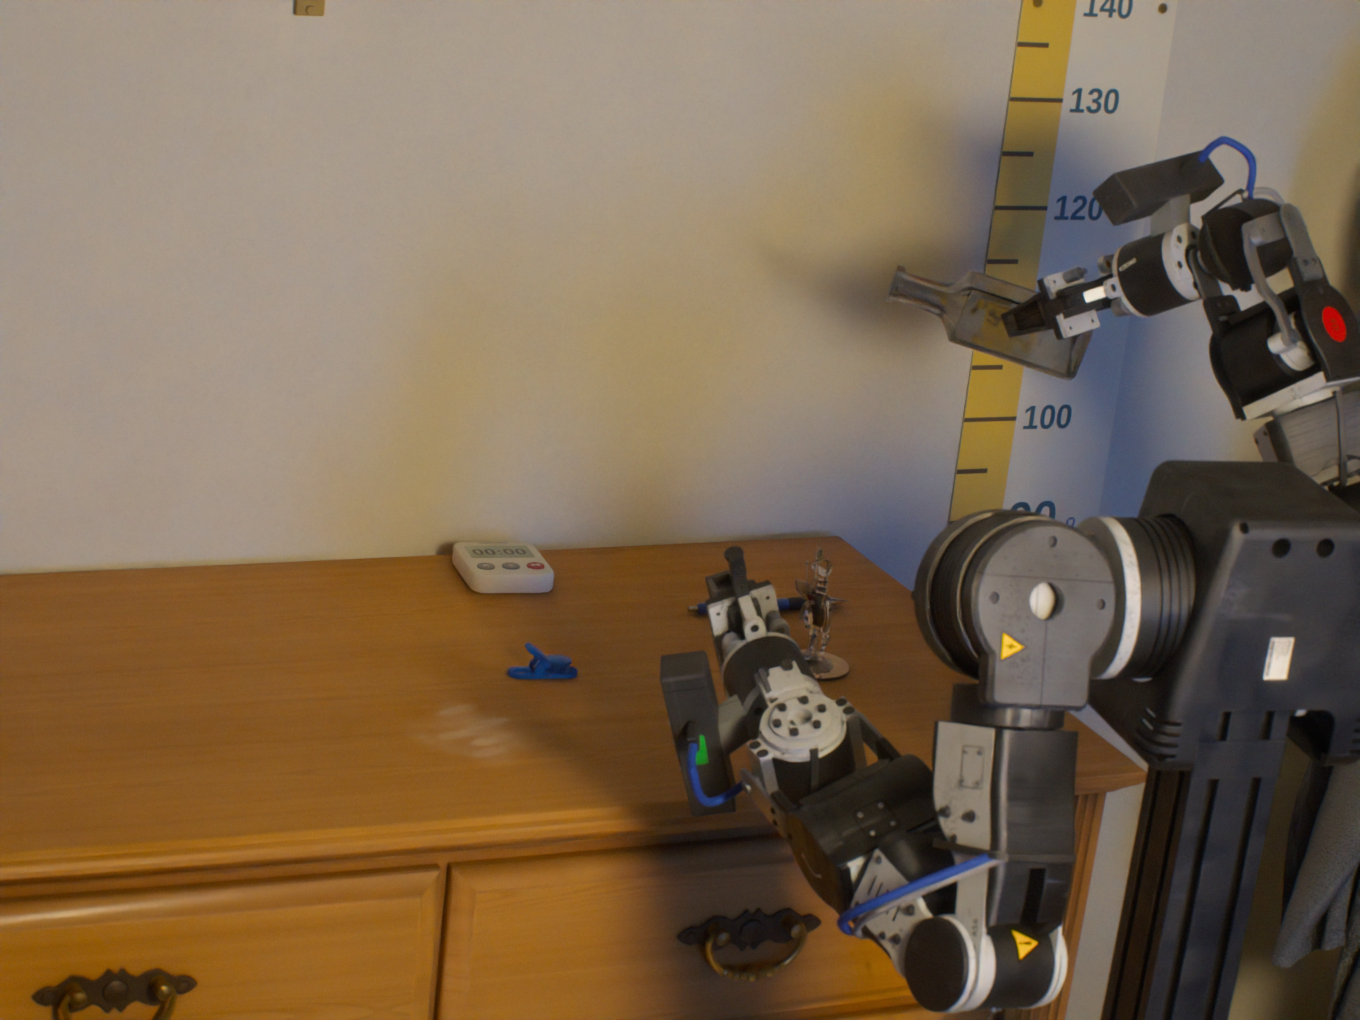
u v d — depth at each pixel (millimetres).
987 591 1824
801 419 2749
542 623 2503
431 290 2563
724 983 2291
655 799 2206
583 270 2613
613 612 2544
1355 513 1871
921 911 1870
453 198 2542
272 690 2314
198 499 2541
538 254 2591
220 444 2533
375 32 2466
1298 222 2179
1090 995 3120
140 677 2308
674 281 2651
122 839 2048
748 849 2265
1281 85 2837
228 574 2529
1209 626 1853
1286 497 1886
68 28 2362
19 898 2048
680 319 2666
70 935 2057
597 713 2342
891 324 2753
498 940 2197
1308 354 2182
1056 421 2856
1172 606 1855
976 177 2737
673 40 2574
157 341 2480
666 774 2249
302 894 2124
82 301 2442
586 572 2625
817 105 2649
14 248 2404
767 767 2006
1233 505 1859
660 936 2252
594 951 2233
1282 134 2856
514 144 2548
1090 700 1958
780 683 2040
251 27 2422
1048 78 2728
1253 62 2816
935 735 1882
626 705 2362
